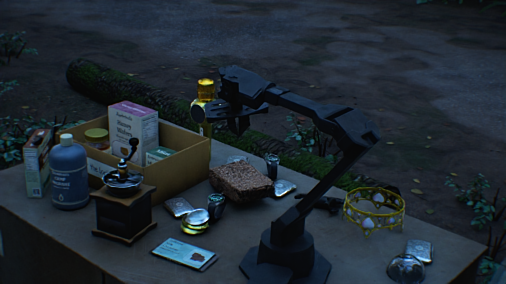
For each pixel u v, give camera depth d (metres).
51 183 1.835
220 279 1.583
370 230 1.813
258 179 1.901
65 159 1.786
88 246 1.690
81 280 1.697
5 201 1.882
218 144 2.294
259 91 1.492
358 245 1.742
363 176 3.631
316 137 4.748
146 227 1.755
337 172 1.428
